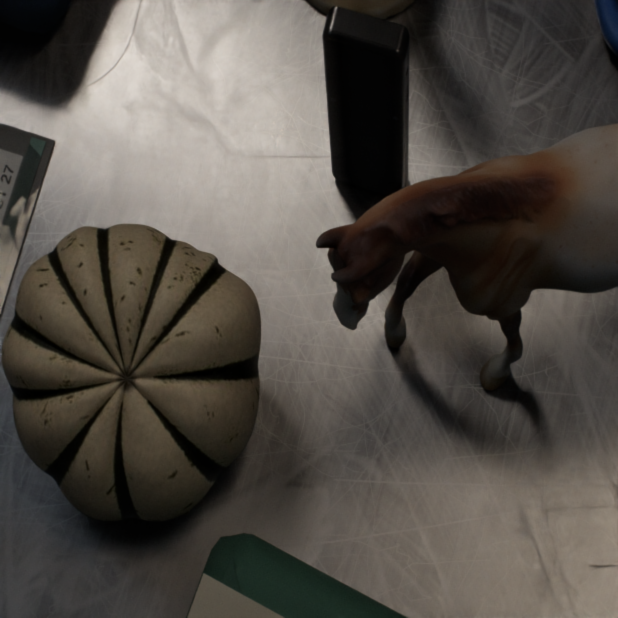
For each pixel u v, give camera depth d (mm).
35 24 690
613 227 531
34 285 579
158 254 583
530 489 623
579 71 684
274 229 669
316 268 661
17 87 701
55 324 570
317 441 636
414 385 641
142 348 571
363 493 627
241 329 583
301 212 670
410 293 605
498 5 698
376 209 503
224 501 630
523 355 642
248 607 567
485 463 628
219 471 602
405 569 616
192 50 701
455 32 695
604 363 638
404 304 653
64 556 627
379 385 642
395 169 647
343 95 612
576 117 676
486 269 535
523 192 520
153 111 692
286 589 571
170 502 586
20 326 586
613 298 647
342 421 638
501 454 629
